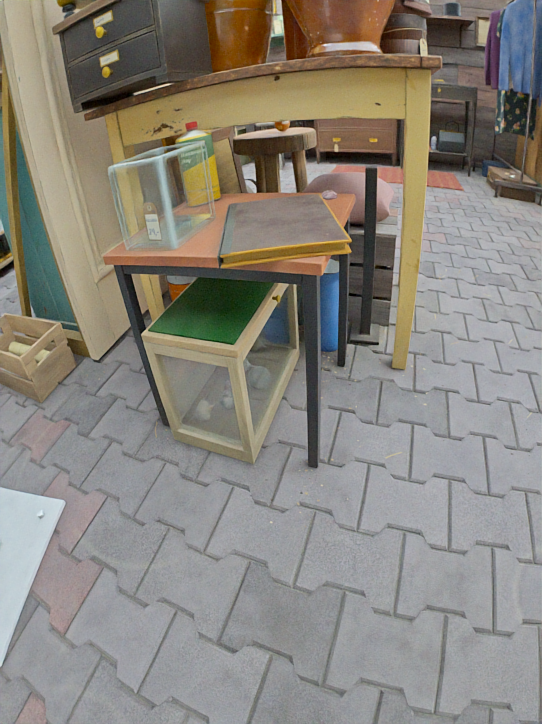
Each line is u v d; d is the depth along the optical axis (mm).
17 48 661
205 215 785
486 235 1775
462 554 587
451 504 669
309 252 537
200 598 592
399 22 706
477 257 1555
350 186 1018
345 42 619
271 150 1248
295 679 471
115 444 907
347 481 755
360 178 1040
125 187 1029
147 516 734
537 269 1438
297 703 442
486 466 723
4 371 1102
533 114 2243
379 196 988
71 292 1058
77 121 941
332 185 1040
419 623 505
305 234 553
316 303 567
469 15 2511
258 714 434
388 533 648
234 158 1570
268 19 926
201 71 826
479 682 406
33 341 1261
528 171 2684
